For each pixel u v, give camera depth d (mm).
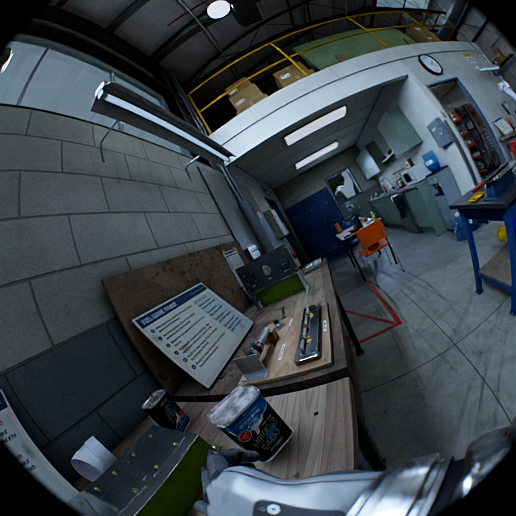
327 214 5190
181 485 117
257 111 2094
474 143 2450
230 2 1243
